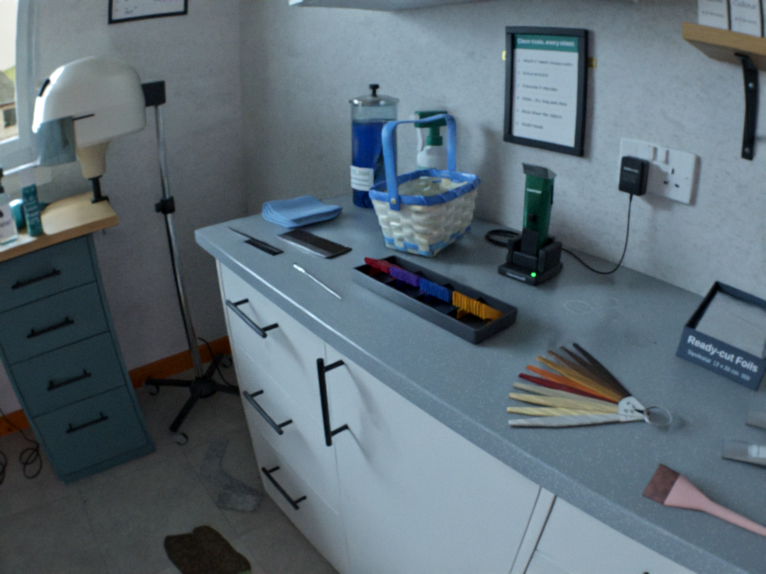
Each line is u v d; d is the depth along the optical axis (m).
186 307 1.632
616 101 0.729
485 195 1.029
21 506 1.132
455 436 0.549
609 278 0.761
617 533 0.390
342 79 1.289
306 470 0.994
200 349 2.055
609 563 0.404
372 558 0.875
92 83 1.034
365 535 0.858
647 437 0.411
